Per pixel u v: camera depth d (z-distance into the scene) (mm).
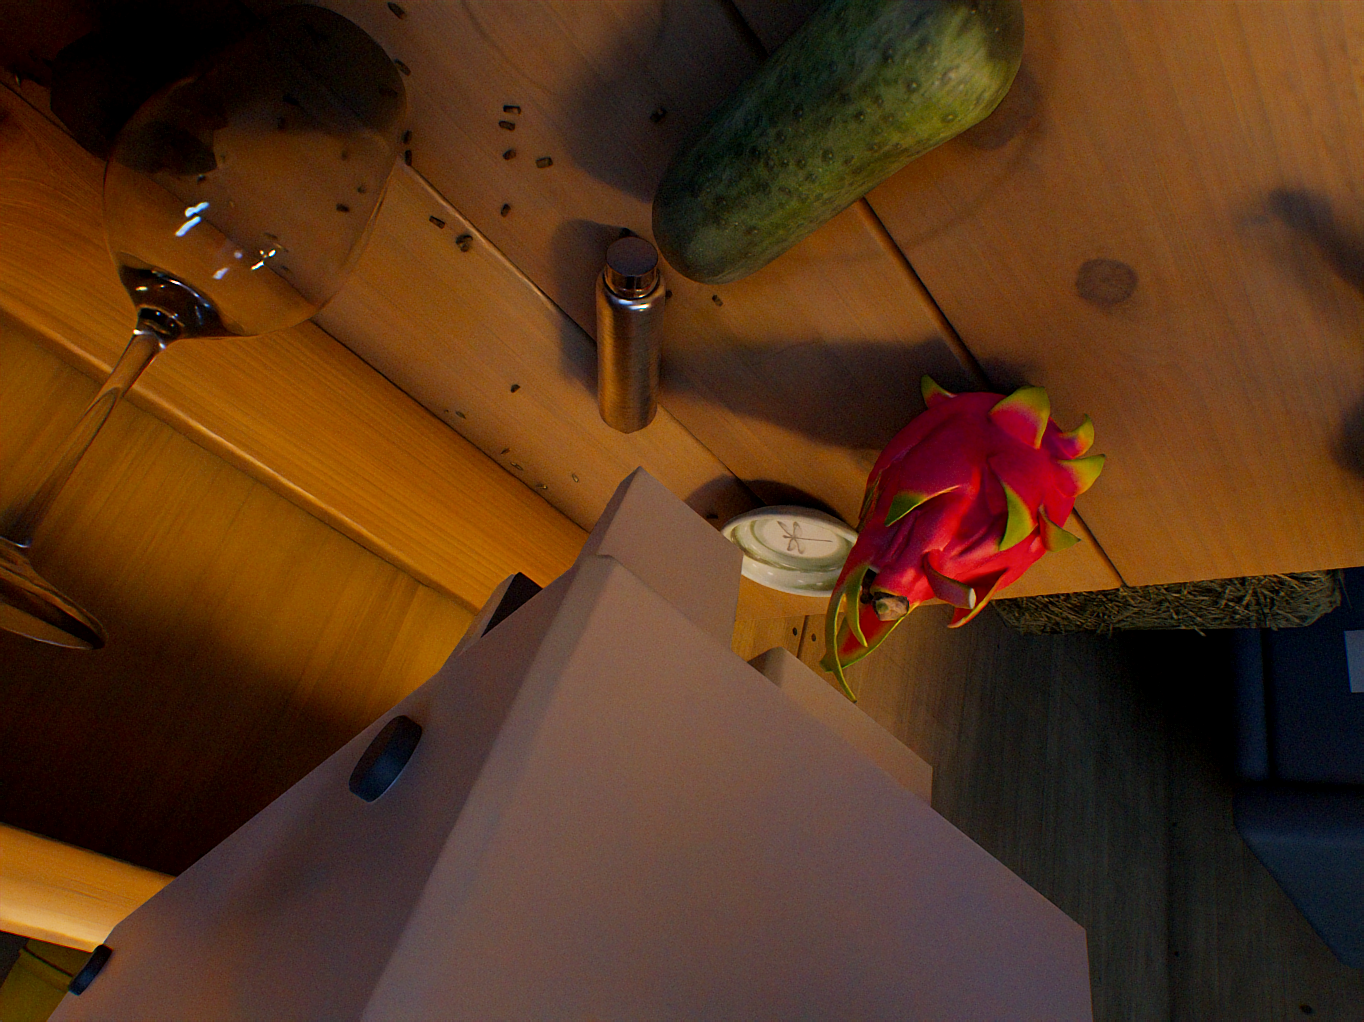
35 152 413
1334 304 330
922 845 65
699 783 55
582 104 339
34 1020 282
